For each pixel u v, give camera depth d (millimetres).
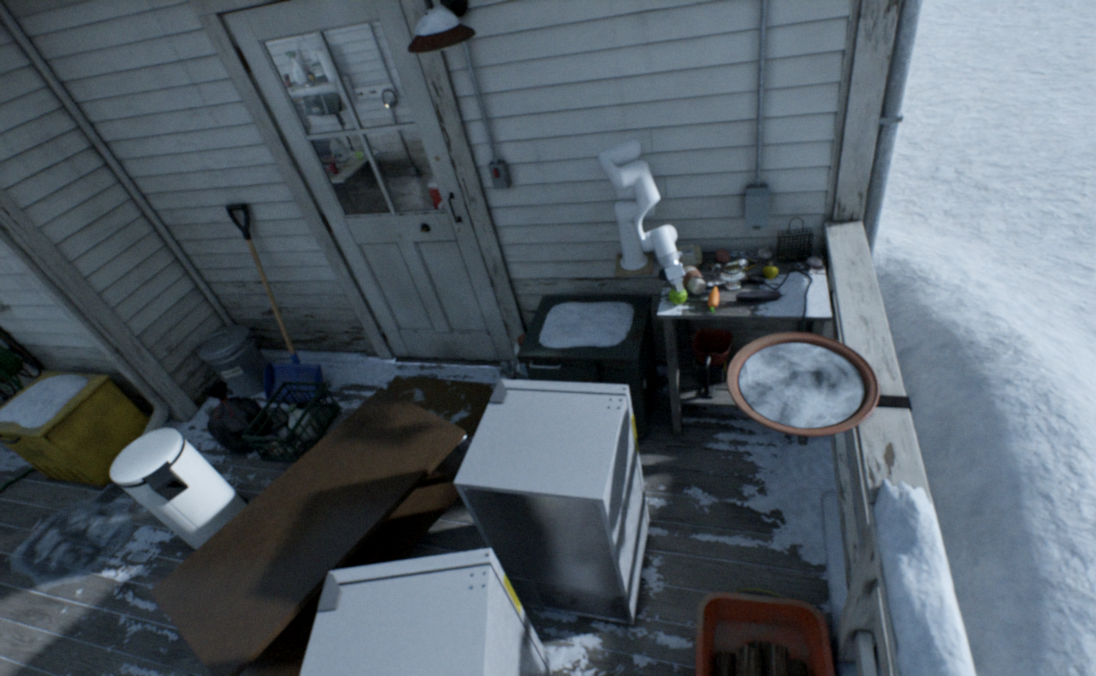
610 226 2624
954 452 1855
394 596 1495
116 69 2728
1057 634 1415
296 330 3768
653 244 2081
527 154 2479
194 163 3009
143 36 2570
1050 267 2702
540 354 2543
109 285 3160
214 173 3027
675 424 2728
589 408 1869
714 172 2317
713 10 1938
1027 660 1419
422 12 2162
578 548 1830
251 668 2135
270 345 3975
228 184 3045
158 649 2448
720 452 2659
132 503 3149
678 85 2129
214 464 3260
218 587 2105
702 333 2684
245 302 3710
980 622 1530
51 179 2878
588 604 2154
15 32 2690
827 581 2128
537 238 2769
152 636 2501
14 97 2722
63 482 3399
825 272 2447
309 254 3257
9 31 2699
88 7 2546
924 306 2438
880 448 1480
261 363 3660
